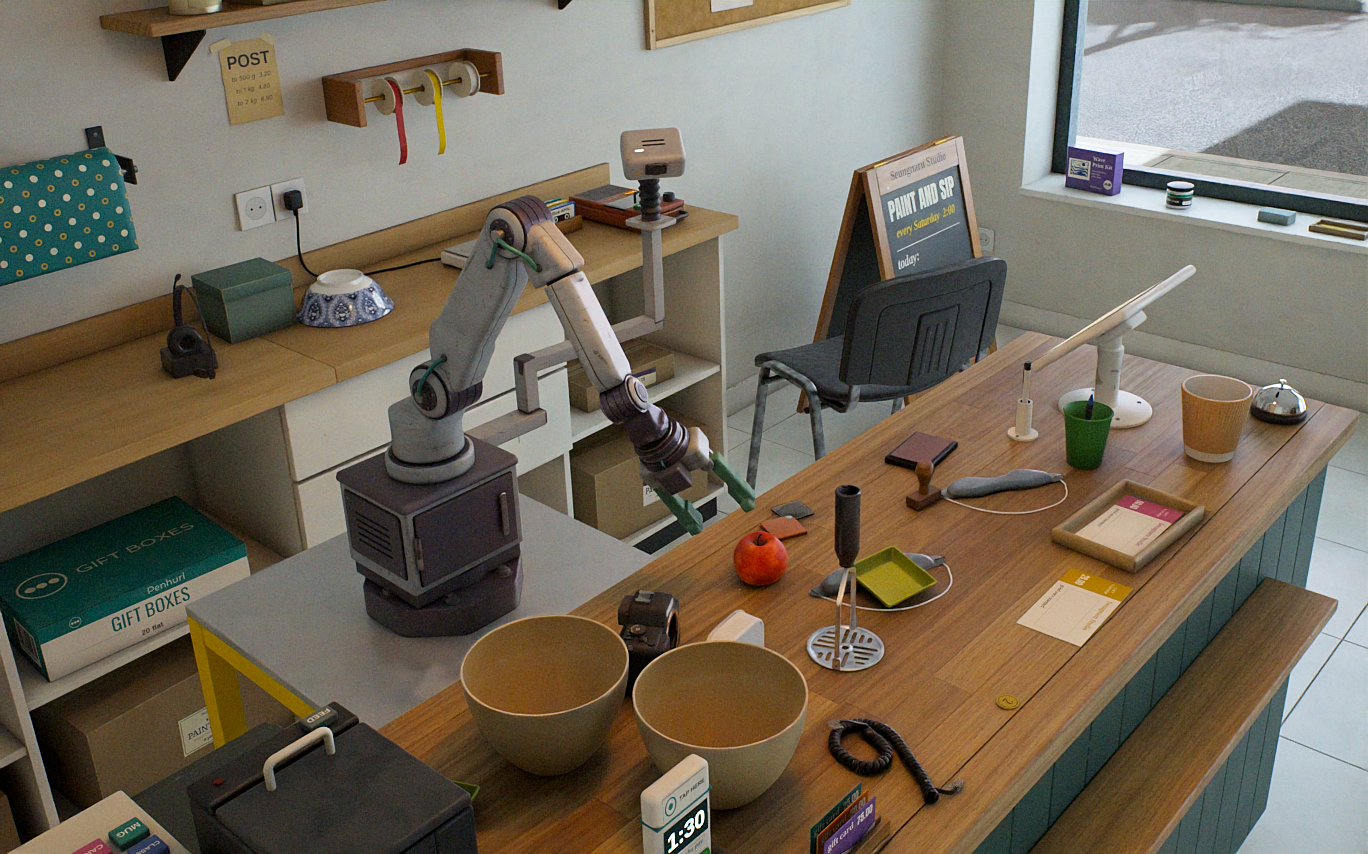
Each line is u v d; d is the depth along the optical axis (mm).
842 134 4492
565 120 3515
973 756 1443
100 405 2430
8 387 2522
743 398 4407
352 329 2741
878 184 3932
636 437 1614
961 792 1389
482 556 1891
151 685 2554
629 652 1528
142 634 2458
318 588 1984
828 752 1454
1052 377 2351
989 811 1370
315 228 3014
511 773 1441
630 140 1966
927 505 1945
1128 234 4592
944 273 3204
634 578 1792
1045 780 1563
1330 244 4125
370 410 2680
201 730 2625
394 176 3144
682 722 1448
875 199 3922
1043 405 2247
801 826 1352
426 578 1823
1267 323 4366
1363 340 4178
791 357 3579
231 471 2761
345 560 2056
